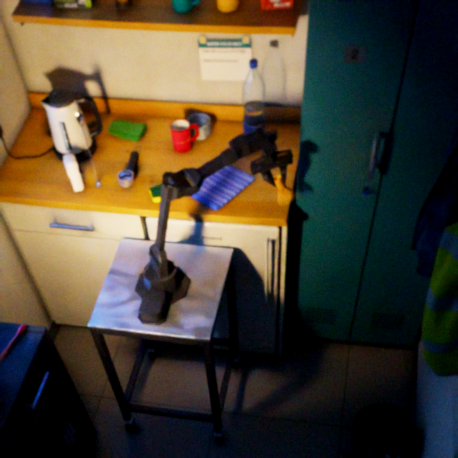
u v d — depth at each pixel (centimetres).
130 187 252.2
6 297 279.0
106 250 270.4
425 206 204.3
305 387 303.3
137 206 246.0
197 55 252.9
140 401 305.7
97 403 306.9
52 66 269.0
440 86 198.7
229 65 253.0
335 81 202.5
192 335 225.3
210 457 286.2
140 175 255.7
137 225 254.7
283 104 262.5
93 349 325.5
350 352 312.7
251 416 296.5
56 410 238.6
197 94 265.9
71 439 252.3
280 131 264.0
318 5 186.1
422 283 266.5
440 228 195.9
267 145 210.8
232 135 265.0
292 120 265.3
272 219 236.8
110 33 252.8
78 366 320.1
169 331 227.0
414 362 299.3
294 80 253.7
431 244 201.3
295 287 281.7
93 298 299.8
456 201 189.2
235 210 240.9
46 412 229.7
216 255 246.1
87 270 283.6
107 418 301.7
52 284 296.9
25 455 217.9
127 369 316.9
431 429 241.2
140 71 262.7
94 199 249.8
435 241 199.8
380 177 227.6
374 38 190.6
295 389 303.1
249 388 305.3
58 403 239.6
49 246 275.3
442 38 187.9
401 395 297.0
